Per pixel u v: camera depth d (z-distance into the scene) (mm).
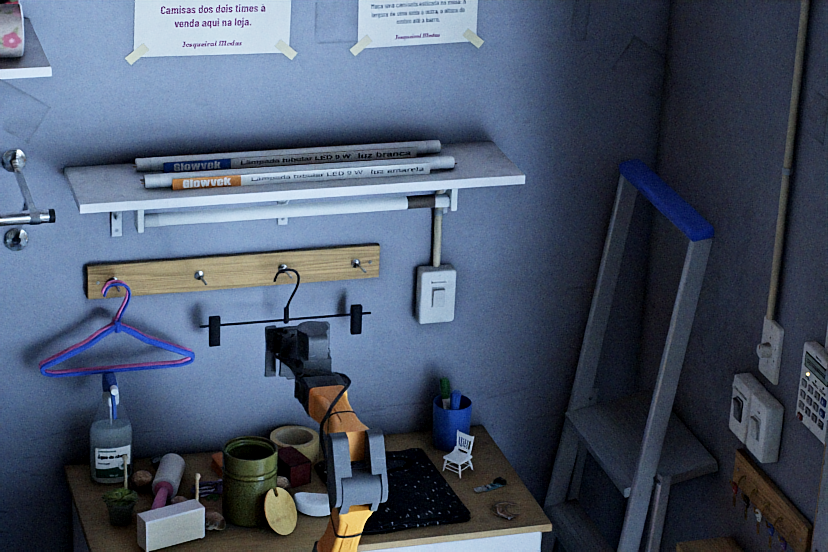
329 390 3867
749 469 4217
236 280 4398
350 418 3771
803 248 3957
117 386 4291
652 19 4452
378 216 4448
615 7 4417
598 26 4423
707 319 4391
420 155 4357
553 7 4379
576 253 4614
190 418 4505
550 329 4668
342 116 4340
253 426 4554
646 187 4341
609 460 4446
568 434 4670
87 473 4430
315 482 4439
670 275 4556
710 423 4415
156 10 4144
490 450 4600
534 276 4606
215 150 4291
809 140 3901
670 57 4468
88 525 4239
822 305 3901
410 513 4303
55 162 4206
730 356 4298
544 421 4754
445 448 4582
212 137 4279
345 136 4359
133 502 4220
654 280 4641
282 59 4257
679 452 4435
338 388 3876
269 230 4391
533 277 4606
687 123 4412
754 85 4100
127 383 4433
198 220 4189
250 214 4215
